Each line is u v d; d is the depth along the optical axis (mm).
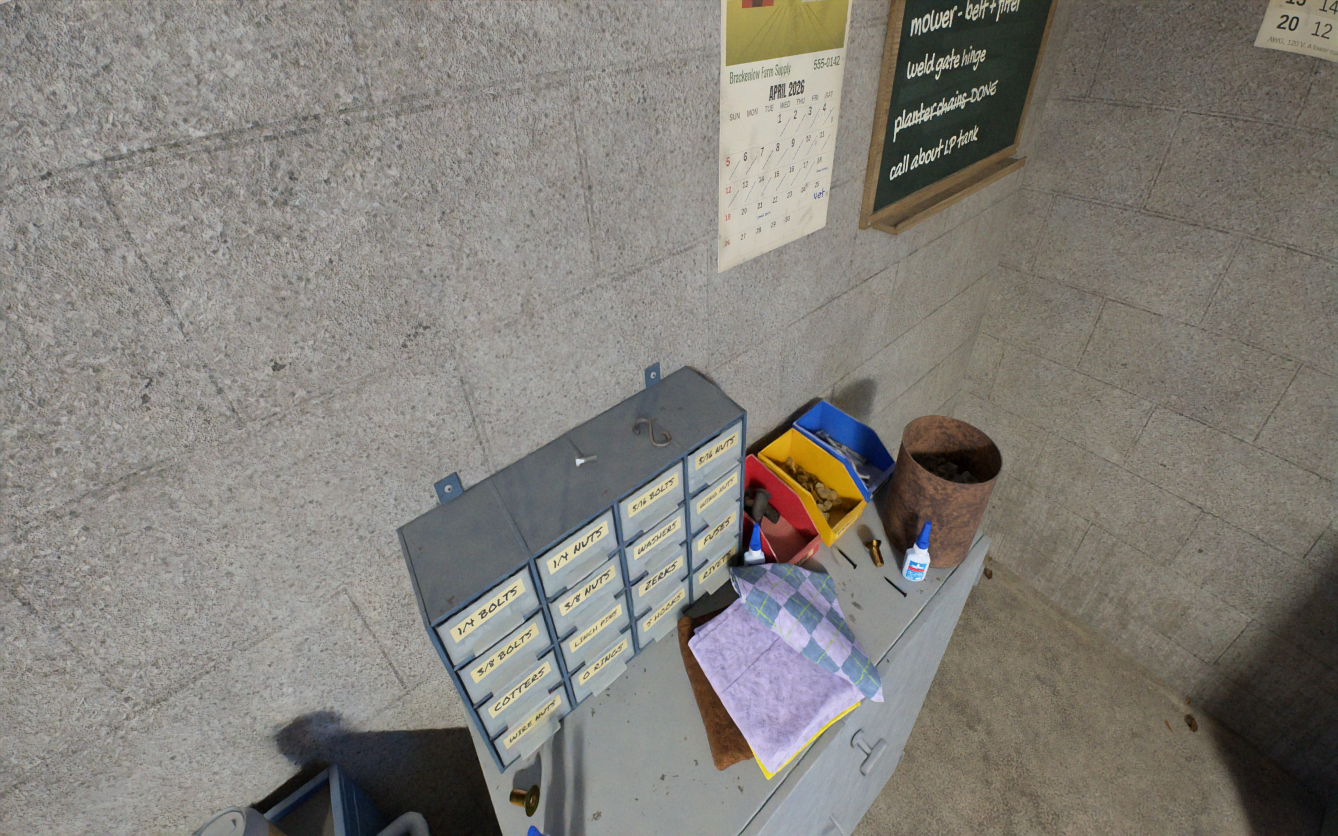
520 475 644
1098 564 1600
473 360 576
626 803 632
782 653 714
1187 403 1279
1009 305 1564
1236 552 1290
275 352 453
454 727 791
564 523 578
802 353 1021
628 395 754
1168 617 1479
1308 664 1224
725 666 707
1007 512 1804
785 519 940
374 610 620
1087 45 1208
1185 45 1069
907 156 969
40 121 316
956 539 805
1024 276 1501
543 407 663
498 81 483
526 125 514
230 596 508
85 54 318
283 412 477
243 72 372
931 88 933
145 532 442
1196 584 1392
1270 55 966
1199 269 1176
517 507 603
